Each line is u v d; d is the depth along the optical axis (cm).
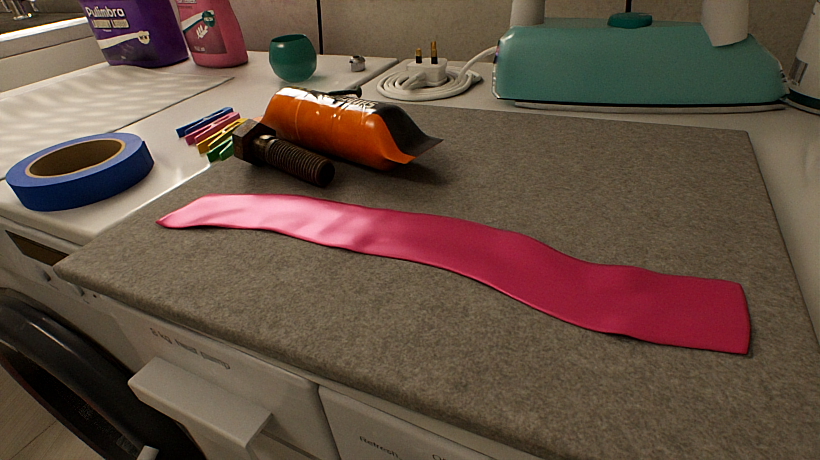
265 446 36.1
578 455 16.7
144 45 75.6
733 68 41.5
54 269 29.3
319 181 34.2
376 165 34.5
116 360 58.9
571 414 17.9
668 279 23.5
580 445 16.9
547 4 65.5
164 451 55.9
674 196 30.0
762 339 20.1
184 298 25.6
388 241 28.2
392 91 55.4
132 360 51.4
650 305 22.0
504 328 21.8
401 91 55.1
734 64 41.3
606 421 17.6
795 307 21.4
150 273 27.8
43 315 55.1
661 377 18.9
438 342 21.5
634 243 26.3
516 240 26.8
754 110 42.8
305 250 28.4
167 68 77.2
